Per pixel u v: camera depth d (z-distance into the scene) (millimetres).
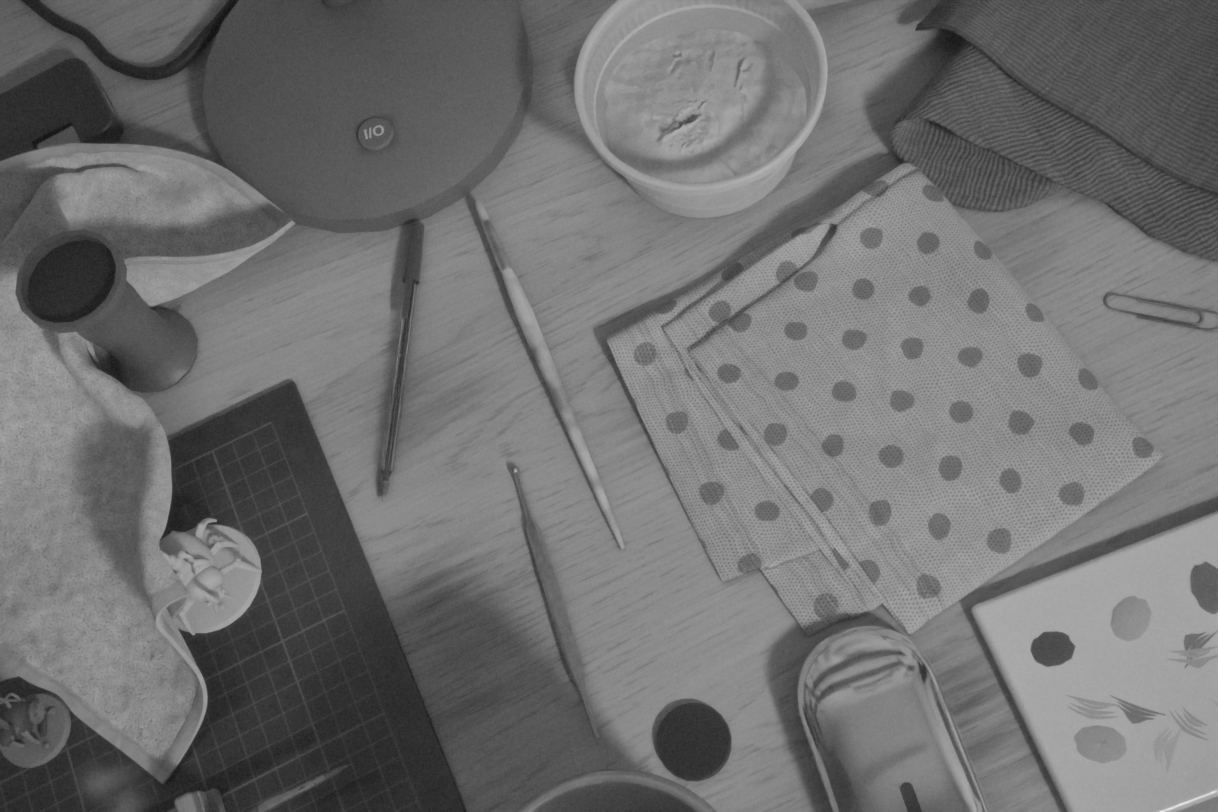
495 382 645
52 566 634
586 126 626
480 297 662
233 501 638
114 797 597
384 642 605
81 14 751
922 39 680
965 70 649
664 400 626
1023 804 552
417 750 587
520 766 582
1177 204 628
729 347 627
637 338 634
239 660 611
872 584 584
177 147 714
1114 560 573
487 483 628
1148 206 630
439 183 668
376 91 682
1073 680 559
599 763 578
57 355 662
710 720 575
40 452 652
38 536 639
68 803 598
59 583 630
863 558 587
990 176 645
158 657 611
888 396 609
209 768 596
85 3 753
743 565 595
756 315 630
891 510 591
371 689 598
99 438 654
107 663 615
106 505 640
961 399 604
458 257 671
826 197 657
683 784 571
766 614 591
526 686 593
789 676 580
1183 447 593
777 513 601
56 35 748
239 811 588
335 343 663
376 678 600
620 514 615
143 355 646
